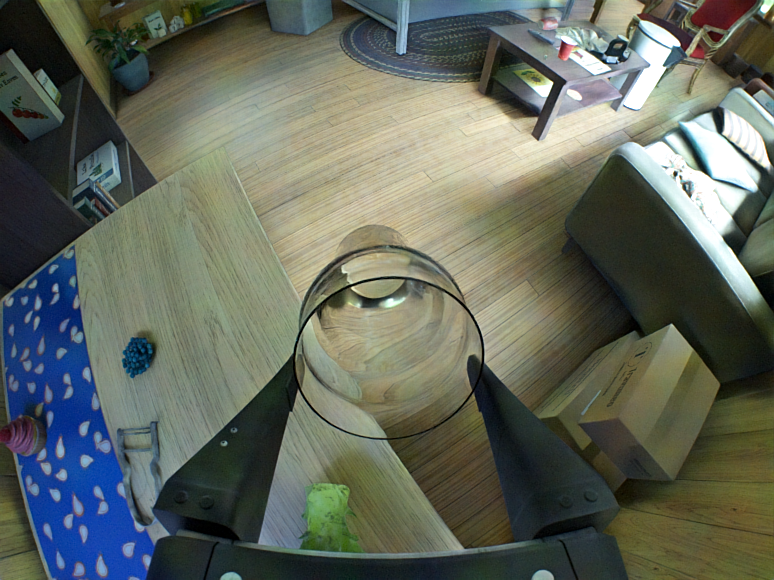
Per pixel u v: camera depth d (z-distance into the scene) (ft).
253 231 1.671
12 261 1.492
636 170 2.737
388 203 4.725
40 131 1.899
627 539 2.077
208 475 0.293
